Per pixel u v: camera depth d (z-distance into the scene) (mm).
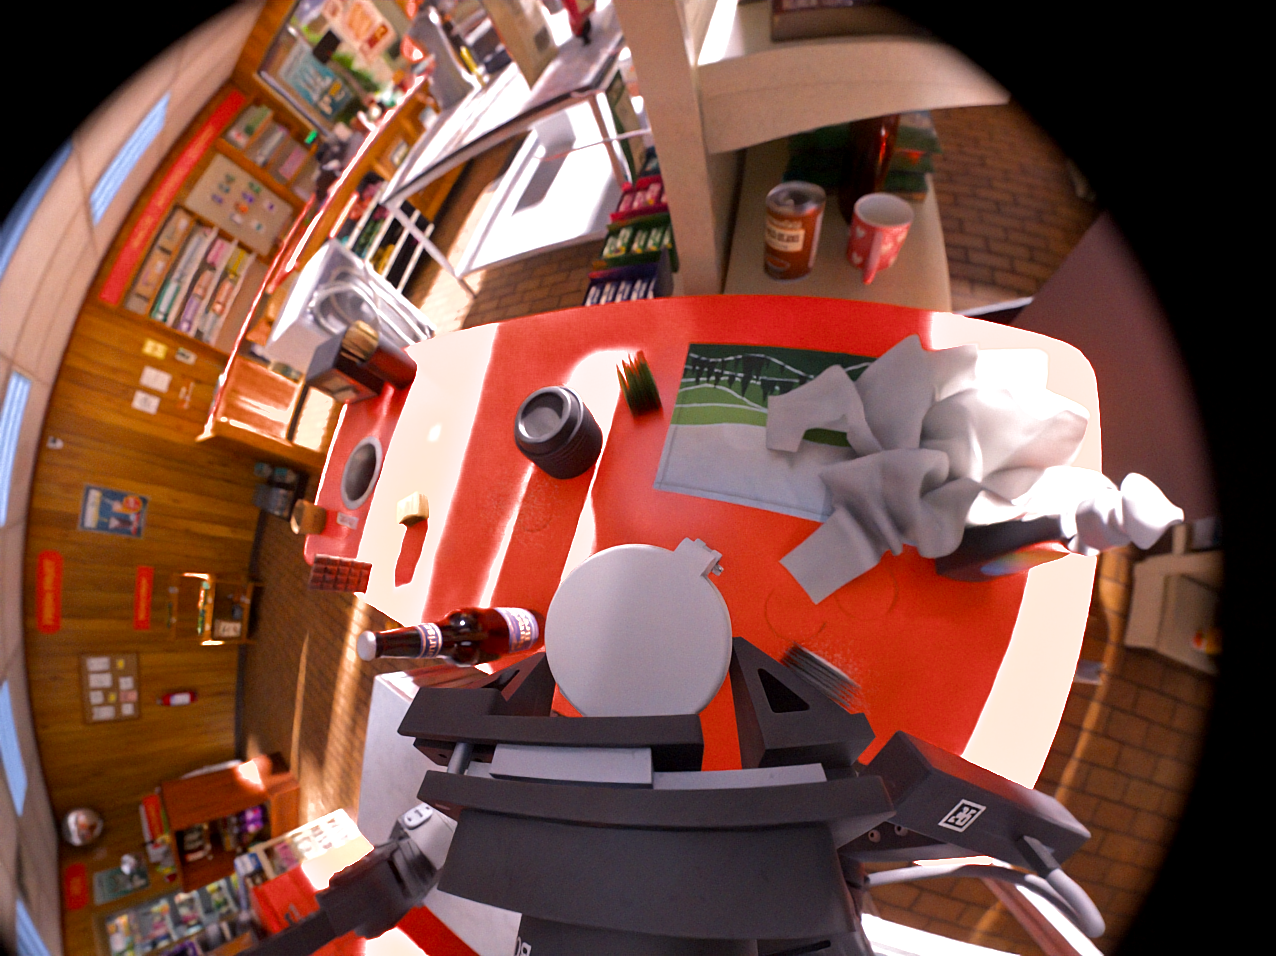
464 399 527
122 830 2071
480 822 64
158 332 1834
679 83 143
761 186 364
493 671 447
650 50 122
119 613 2170
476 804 64
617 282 637
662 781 65
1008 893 228
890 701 236
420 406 587
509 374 483
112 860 1740
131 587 2244
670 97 157
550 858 55
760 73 120
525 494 446
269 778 2435
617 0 88
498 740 77
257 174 1776
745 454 316
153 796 1713
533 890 51
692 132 183
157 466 2232
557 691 399
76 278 966
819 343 281
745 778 60
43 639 1547
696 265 338
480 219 2000
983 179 528
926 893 635
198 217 1592
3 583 1053
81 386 1449
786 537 294
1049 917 152
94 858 1621
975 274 636
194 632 2894
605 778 64
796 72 109
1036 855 56
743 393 319
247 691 3402
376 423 663
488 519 474
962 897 570
